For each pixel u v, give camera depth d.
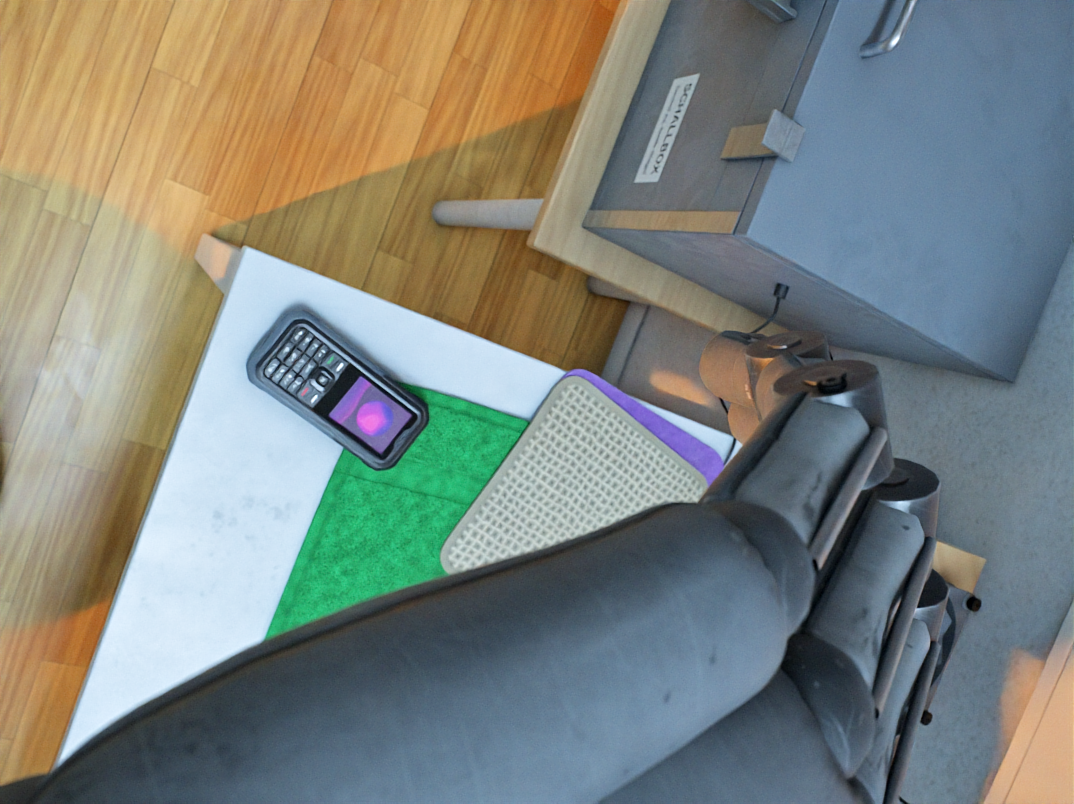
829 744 0.085
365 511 0.647
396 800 0.060
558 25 1.433
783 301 0.882
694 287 0.995
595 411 0.712
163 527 0.591
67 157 1.177
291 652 0.066
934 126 0.720
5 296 1.181
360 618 0.069
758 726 0.078
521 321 1.521
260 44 1.249
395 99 1.347
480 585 0.072
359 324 0.619
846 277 0.714
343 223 1.354
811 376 0.111
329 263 1.358
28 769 1.327
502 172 1.447
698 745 0.075
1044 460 0.841
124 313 1.249
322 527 0.636
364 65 1.317
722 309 1.018
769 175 0.661
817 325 0.947
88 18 1.152
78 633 1.316
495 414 0.676
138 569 0.590
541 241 0.902
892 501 0.119
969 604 0.700
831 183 0.686
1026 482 0.849
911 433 0.985
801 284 0.762
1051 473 0.831
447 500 0.674
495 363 0.670
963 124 0.733
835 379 0.106
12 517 1.243
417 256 1.416
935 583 0.136
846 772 0.087
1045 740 0.703
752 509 0.083
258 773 0.058
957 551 0.726
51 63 1.146
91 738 0.063
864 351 0.999
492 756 0.063
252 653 0.067
